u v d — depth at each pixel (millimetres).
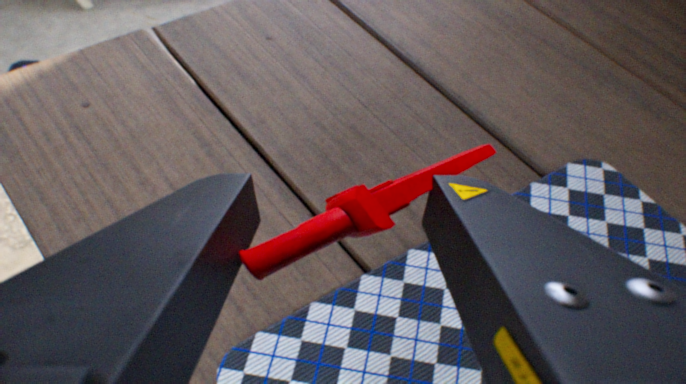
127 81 274
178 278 57
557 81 296
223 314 208
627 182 254
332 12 316
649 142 275
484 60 302
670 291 54
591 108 286
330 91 280
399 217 239
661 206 252
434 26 316
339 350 200
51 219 226
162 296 53
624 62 310
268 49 295
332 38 303
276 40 299
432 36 310
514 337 51
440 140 266
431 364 199
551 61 305
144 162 246
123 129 256
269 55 292
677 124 284
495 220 75
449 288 82
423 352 201
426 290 216
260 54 292
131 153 249
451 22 319
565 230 72
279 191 242
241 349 197
